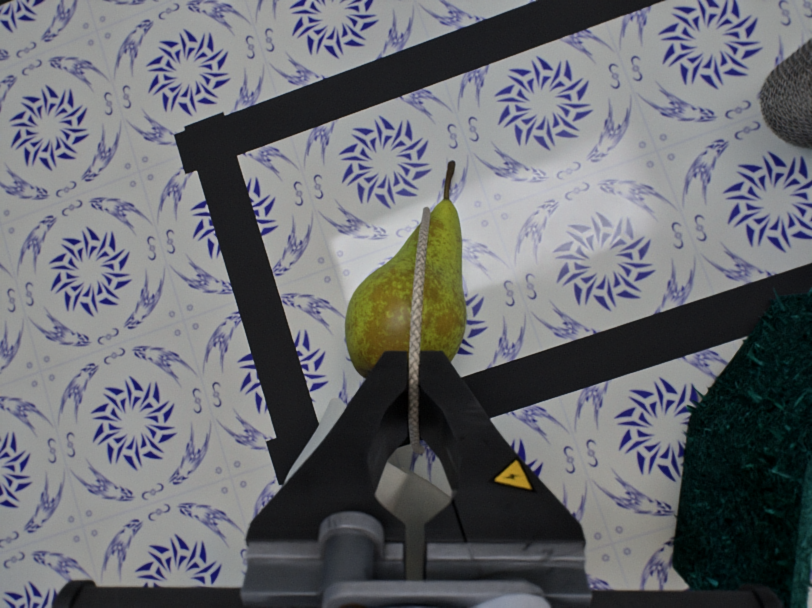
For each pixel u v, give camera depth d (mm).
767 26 274
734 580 209
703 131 275
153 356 298
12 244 311
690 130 275
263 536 137
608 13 283
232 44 305
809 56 236
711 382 267
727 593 133
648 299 272
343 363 287
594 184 279
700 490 243
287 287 293
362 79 295
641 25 281
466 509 144
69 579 295
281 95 299
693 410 265
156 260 301
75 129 312
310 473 154
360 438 165
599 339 273
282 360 290
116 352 301
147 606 131
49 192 311
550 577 131
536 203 281
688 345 269
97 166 309
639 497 267
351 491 149
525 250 280
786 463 187
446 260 252
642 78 279
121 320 301
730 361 265
